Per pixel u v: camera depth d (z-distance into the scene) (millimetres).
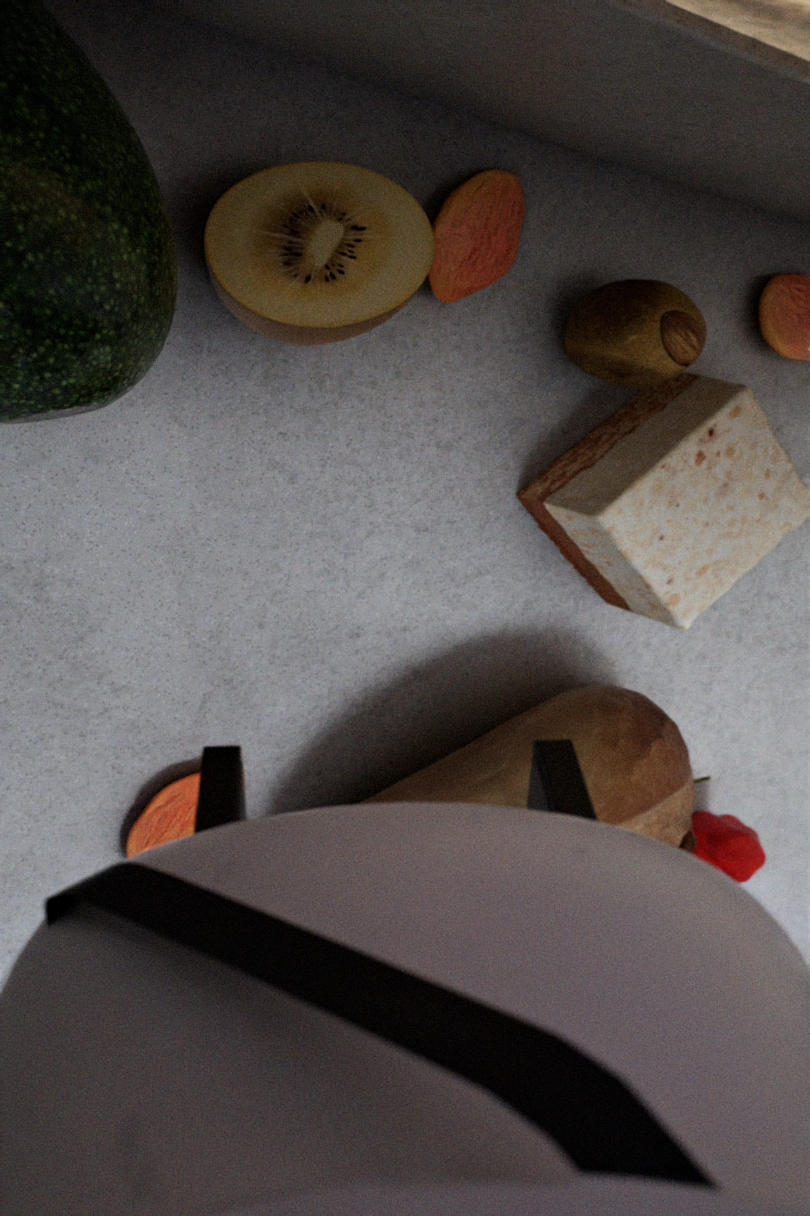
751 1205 80
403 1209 77
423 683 452
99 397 286
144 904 114
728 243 452
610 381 423
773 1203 81
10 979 126
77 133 266
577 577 472
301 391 386
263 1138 94
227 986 108
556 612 473
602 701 445
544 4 261
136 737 400
